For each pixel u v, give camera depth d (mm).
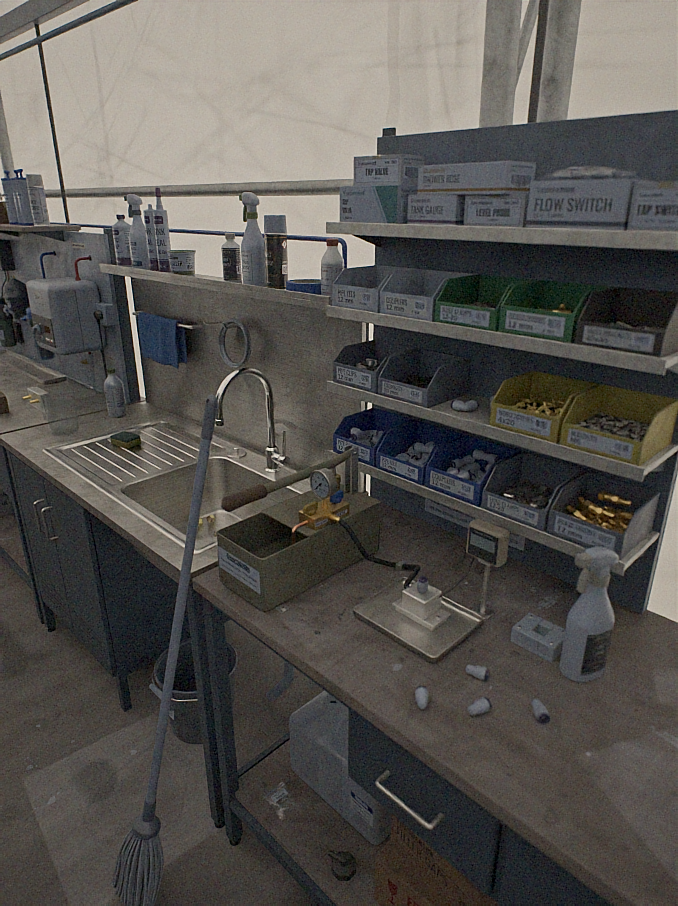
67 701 2271
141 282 2444
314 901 1622
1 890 1647
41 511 2094
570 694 1095
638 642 1225
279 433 2058
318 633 1250
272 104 2187
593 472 1299
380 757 1120
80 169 3334
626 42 1366
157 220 2106
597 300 1098
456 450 1480
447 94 1703
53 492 2060
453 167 1198
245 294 1790
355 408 1764
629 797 906
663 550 1614
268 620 1289
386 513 1733
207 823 1825
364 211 1369
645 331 994
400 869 1345
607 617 1085
